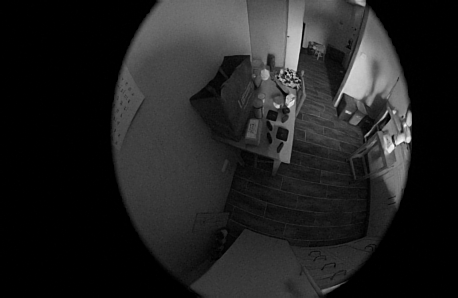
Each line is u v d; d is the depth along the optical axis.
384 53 0.461
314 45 2.842
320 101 1.860
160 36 0.165
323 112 1.721
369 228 0.514
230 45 0.666
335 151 1.345
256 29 0.846
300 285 0.176
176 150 0.406
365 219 0.704
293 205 1.072
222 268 0.241
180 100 0.390
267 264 0.373
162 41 0.186
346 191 1.028
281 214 1.033
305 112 1.732
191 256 0.408
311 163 1.304
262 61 1.047
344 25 1.913
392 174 0.446
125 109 0.105
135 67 0.110
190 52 0.359
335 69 2.628
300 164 1.314
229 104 0.454
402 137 0.269
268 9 0.646
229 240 0.880
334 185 1.110
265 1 0.583
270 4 0.600
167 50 0.230
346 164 1.219
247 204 1.113
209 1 0.295
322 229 0.857
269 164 1.346
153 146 0.263
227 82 0.458
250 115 0.768
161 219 0.253
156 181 0.270
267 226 0.973
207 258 0.638
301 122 1.635
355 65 0.988
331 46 2.655
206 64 0.501
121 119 0.091
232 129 0.540
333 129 1.534
